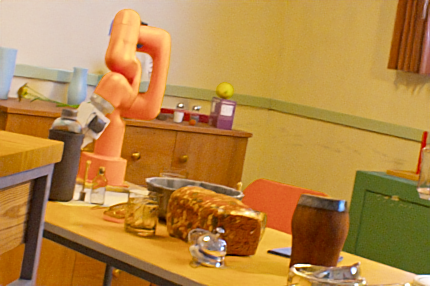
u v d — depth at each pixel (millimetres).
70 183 3086
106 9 5289
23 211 2011
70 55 5200
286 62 6010
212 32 5734
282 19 6037
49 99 4827
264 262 2718
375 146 5539
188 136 5088
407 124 5411
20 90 4753
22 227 2023
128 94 3327
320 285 2203
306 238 2631
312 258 2628
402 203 4851
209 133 5152
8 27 4962
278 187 4043
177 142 5051
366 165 5569
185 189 2854
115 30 3379
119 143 3512
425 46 5193
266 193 4059
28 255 2050
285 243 3054
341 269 2220
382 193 4923
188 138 5089
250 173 6063
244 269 2587
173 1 5540
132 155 4895
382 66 5547
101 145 3499
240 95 5902
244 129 5983
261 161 6082
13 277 4596
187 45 5641
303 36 5937
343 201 2652
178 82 5642
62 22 5142
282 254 2835
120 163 3498
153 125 4932
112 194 3403
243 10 5846
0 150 1769
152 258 2531
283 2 6022
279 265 2712
